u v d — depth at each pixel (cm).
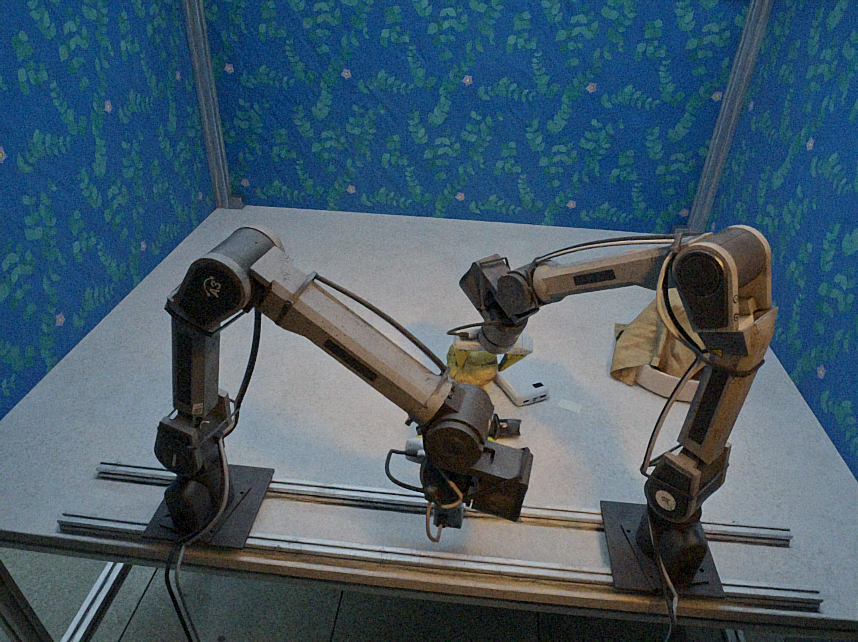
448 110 154.4
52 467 88.0
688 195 160.7
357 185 168.4
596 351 118.3
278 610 143.6
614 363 109.9
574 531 81.8
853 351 94.7
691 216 162.4
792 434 99.6
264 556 76.9
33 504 82.1
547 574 73.8
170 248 147.9
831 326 101.2
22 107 95.0
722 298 54.4
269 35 148.1
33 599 142.7
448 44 145.4
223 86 156.3
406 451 72.6
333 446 94.0
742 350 56.1
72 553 81.5
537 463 92.4
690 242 57.5
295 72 152.6
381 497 83.3
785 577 76.4
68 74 105.2
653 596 73.8
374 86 152.8
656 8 136.5
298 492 84.1
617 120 151.6
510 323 84.2
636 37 140.4
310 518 82.2
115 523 77.8
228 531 76.8
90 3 109.1
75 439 93.0
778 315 119.4
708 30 137.9
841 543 81.1
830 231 103.5
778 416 103.4
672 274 58.0
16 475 86.3
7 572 93.3
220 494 71.9
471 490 63.3
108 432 94.6
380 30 145.1
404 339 119.6
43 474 86.8
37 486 84.8
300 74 152.8
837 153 102.9
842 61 102.9
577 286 70.5
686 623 76.5
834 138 104.1
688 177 157.9
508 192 165.3
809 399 106.0
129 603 143.3
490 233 163.8
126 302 127.7
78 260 112.8
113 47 117.4
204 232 158.5
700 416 62.7
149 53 130.6
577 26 140.4
